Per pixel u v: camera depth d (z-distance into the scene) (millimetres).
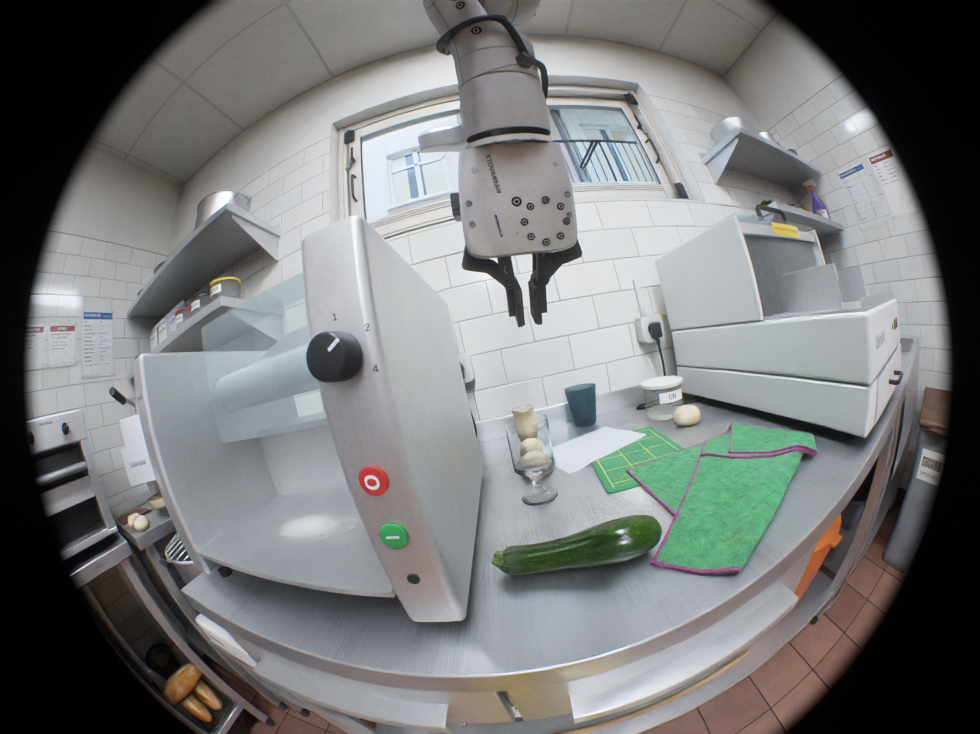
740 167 680
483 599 233
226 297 542
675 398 586
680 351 684
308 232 797
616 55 688
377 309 176
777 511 184
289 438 415
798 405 293
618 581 212
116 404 473
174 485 205
